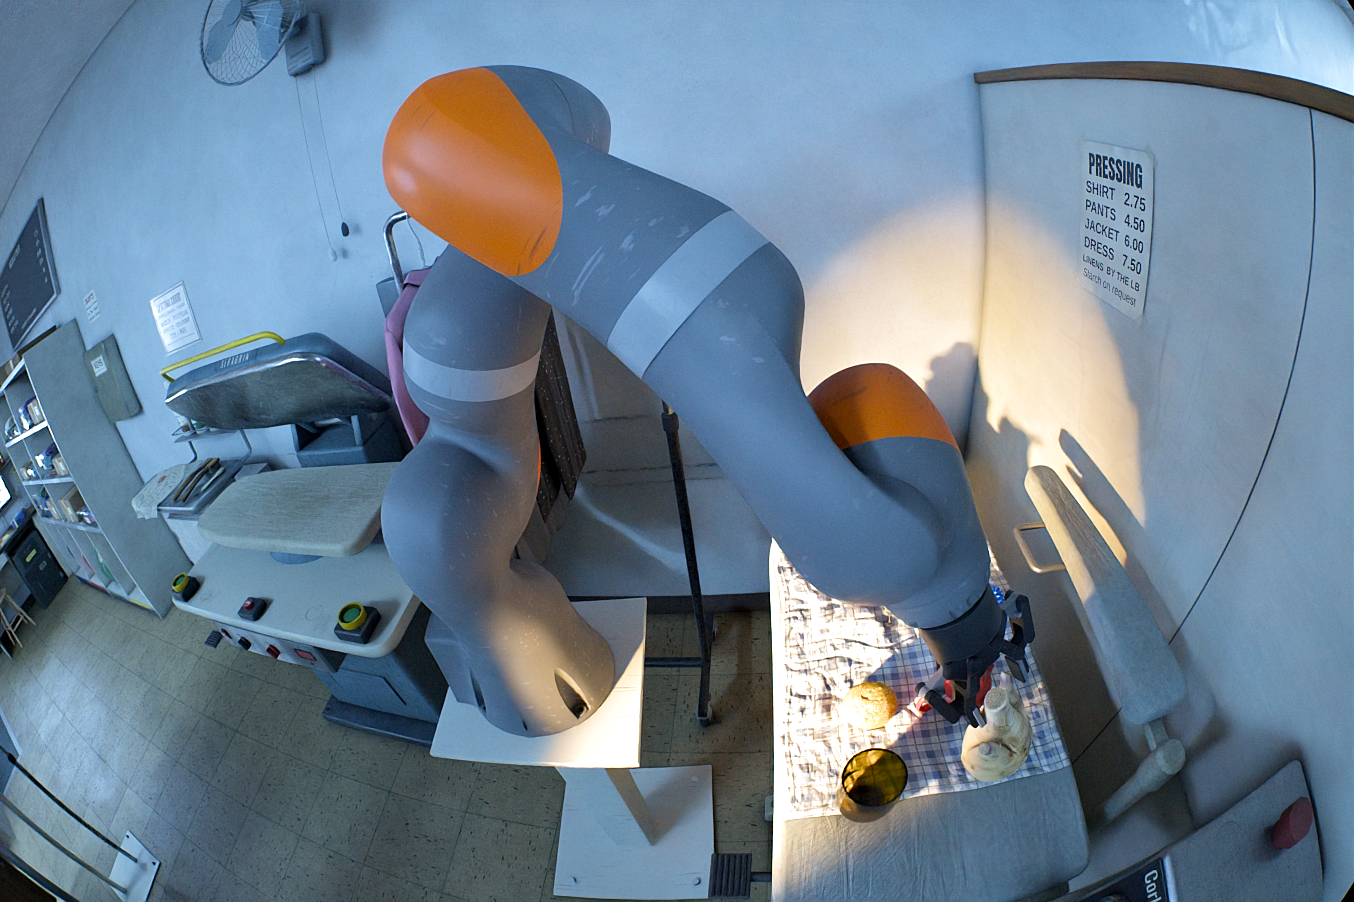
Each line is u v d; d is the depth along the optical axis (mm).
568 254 322
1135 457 646
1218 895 111
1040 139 766
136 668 1795
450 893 1098
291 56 975
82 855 681
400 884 1105
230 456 1893
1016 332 1078
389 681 1477
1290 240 228
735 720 1572
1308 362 238
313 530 1161
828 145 1110
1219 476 429
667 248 318
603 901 1089
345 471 1392
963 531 341
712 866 1042
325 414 1323
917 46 927
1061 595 895
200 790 1264
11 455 1820
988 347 1256
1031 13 787
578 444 1342
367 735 1605
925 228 1180
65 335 1516
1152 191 481
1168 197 450
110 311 1543
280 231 1334
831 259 1263
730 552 1809
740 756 1457
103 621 2108
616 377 1509
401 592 1163
